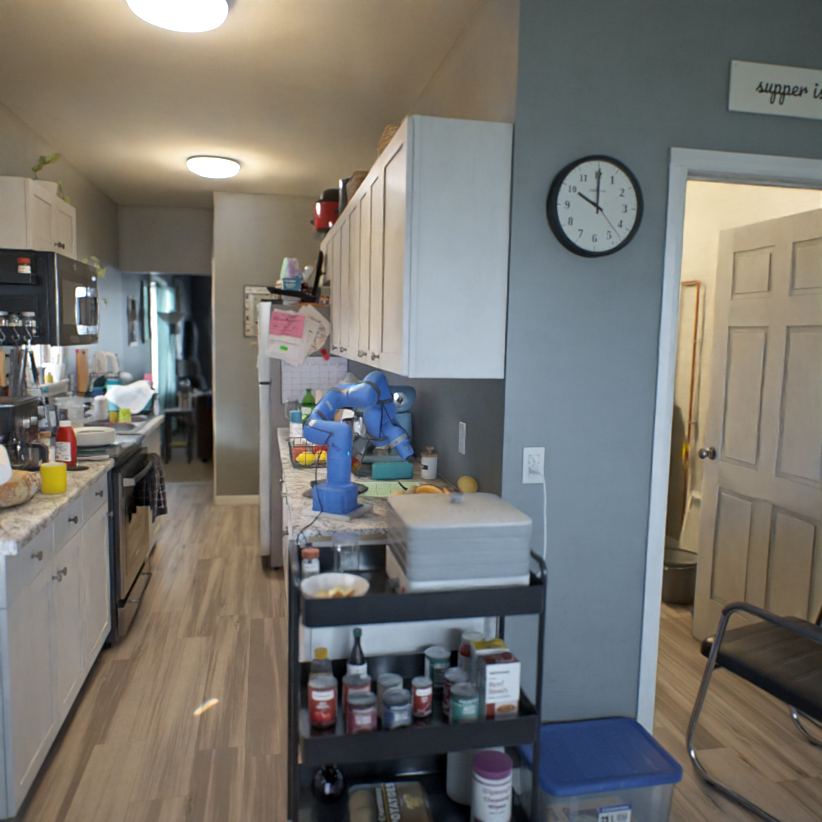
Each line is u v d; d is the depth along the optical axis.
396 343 2.216
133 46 2.828
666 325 2.223
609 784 1.971
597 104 2.113
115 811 2.175
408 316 2.076
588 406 2.213
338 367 4.338
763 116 2.230
